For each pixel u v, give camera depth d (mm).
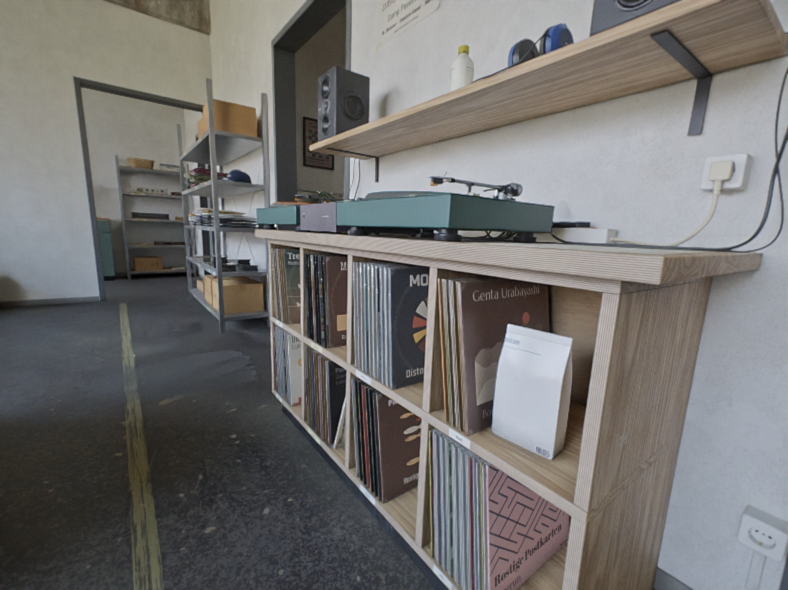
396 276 925
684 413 855
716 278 808
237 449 1462
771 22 601
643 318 559
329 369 1253
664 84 839
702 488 860
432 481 854
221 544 1030
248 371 2236
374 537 1070
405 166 1622
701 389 845
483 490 727
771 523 747
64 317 3308
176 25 4014
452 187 1408
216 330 3079
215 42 4036
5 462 1346
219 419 1681
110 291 4578
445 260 747
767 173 735
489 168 1263
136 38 3835
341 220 1009
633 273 440
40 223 3635
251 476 1309
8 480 1256
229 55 3653
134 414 1700
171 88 4076
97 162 5460
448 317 764
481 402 767
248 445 1491
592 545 588
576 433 773
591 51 701
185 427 1606
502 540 764
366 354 1037
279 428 1623
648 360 604
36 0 3388
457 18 1325
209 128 2708
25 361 2278
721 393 818
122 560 974
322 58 3584
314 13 2281
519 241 893
